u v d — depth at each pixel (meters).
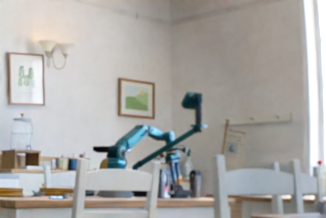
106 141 5.728
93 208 2.602
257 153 5.186
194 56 5.843
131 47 5.873
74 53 5.558
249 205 3.991
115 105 5.777
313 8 4.744
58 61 5.477
